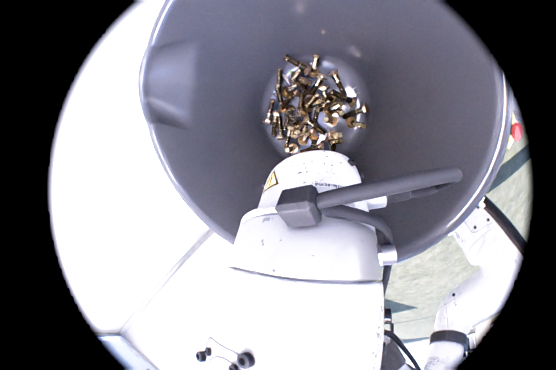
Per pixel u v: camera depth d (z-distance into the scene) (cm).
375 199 6.4
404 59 7.8
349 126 24.1
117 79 7.5
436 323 8.8
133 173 18.5
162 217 31.7
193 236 53.9
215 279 51.8
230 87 18.1
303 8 8.3
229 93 18.7
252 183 23.2
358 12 6.6
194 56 10.2
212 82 15.0
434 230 6.8
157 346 18.7
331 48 15.6
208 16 6.6
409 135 11.5
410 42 5.7
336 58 17.9
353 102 21.1
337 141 23.3
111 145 11.8
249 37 12.1
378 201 6.3
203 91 14.8
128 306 19.6
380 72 12.9
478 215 10.2
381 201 6.2
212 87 15.6
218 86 16.3
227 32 9.9
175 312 33.2
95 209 11.0
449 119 6.0
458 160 5.7
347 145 27.0
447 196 6.5
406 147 12.0
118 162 14.3
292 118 24.9
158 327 24.8
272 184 8.0
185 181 15.6
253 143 26.8
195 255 55.4
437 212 7.0
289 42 15.2
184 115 14.4
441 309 9.9
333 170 6.8
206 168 18.3
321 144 27.0
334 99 22.4
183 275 46.0
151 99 10.2
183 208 40.1
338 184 6.2
